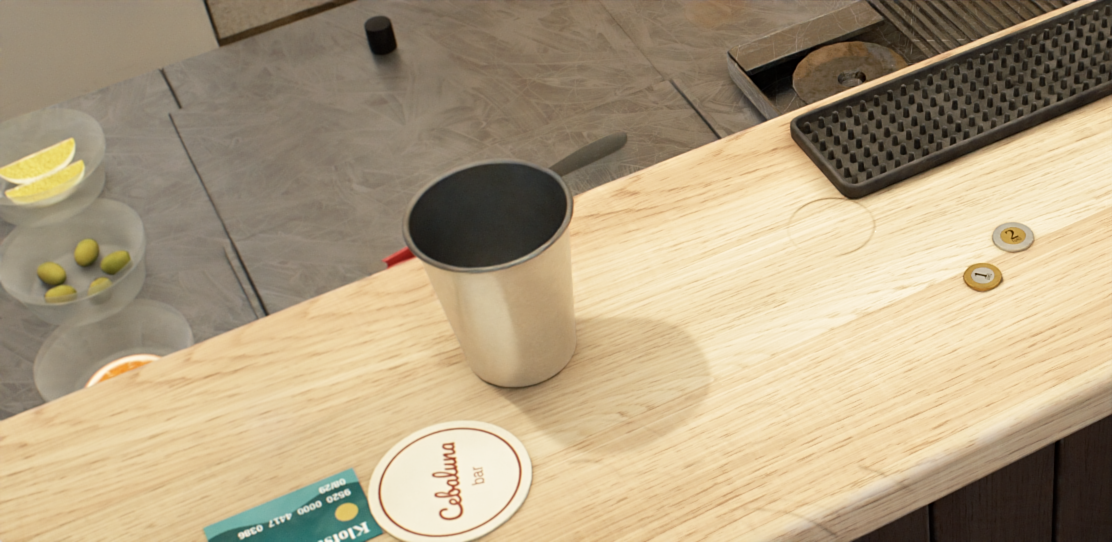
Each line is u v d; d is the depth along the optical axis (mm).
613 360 1116
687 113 1607
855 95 1280
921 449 1065
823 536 1042
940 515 1531
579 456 1062
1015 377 1106
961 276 1168
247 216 1522
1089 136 1266
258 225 1514
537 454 1063
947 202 1218
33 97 2681
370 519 1027
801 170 1241
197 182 1563
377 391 1098
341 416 1084
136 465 1056
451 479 1046
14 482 1046
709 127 1601
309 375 1107
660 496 1041
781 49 1645
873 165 1238
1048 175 1237
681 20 1724
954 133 1262
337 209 1519
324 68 1666
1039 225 1202
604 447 1067
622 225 1203
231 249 1484
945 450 1066
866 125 1258
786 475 1052
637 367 1112
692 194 1225
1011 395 1095
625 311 1146
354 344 1126
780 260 1179
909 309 1147
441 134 1598
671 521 1028
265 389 1099
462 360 1116
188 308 1453
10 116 2678
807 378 1106
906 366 1112
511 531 1022
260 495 1040
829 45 1639
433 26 1710
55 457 1060
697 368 1112
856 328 1135
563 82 1649
